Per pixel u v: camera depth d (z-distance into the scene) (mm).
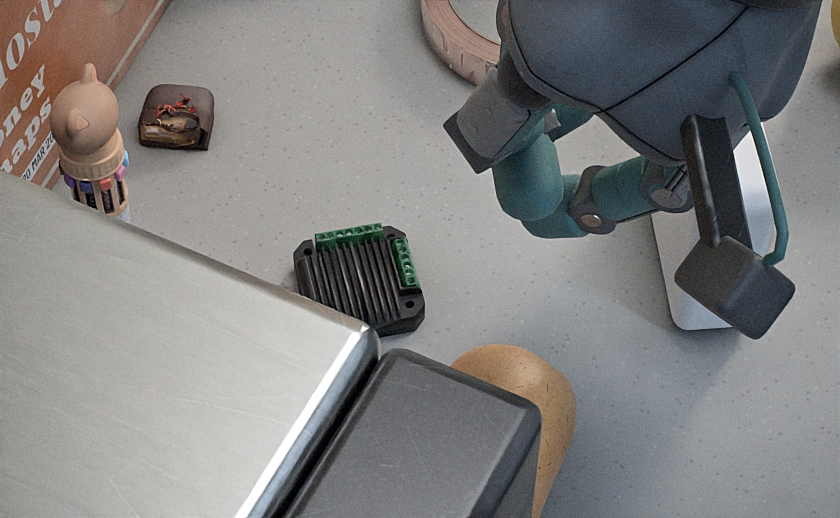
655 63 475
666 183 563
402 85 747
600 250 699
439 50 752
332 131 732
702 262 471
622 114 489
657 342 674
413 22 768
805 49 504
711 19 464
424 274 691
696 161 478
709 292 463
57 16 669
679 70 474
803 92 748
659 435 650
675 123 485
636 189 574
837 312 683
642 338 675
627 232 704
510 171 566
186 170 720
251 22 767
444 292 686
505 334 675
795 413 656
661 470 642
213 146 727
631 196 577
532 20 482
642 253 698
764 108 507
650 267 694
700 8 462
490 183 717
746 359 670
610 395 660
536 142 568
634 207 580
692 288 469
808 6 476
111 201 591
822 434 651
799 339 675
